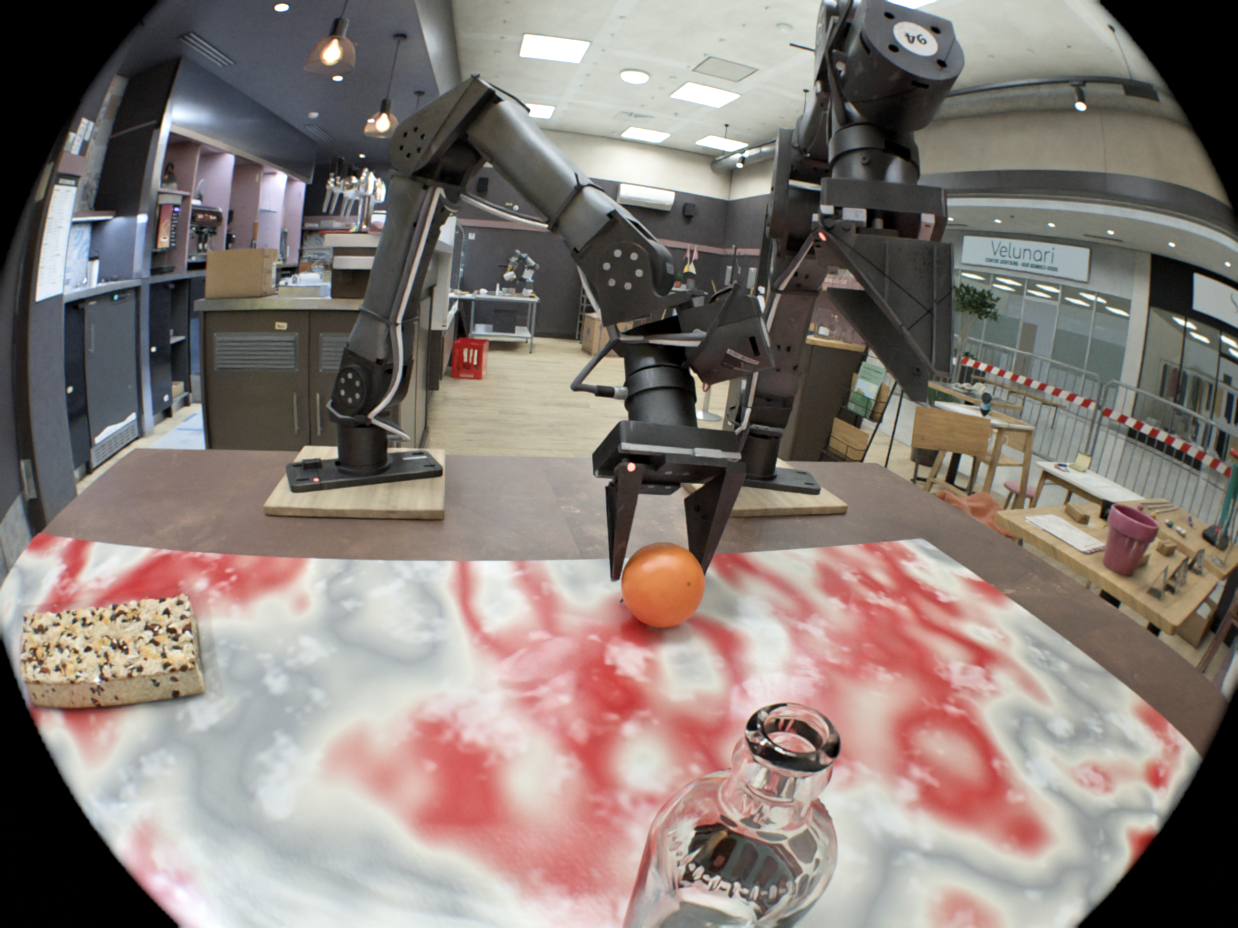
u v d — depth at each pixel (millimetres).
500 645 403
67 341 1808
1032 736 322
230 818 200
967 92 2803
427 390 3337
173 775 207
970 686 389
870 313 361
